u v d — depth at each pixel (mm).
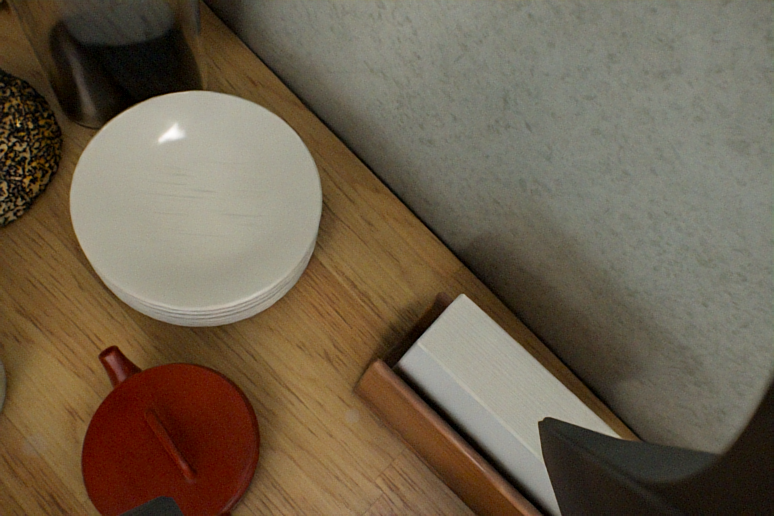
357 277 476
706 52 255
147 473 362
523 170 379
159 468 363
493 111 365
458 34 347
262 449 428
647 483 71
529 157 368
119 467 361
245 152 446
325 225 486
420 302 478
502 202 414
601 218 357
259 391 440
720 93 262
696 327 358
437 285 484
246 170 444
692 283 339
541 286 443
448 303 390
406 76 403
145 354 437
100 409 370
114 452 363
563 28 296
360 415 445
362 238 487
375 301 473
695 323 356
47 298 439
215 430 374
